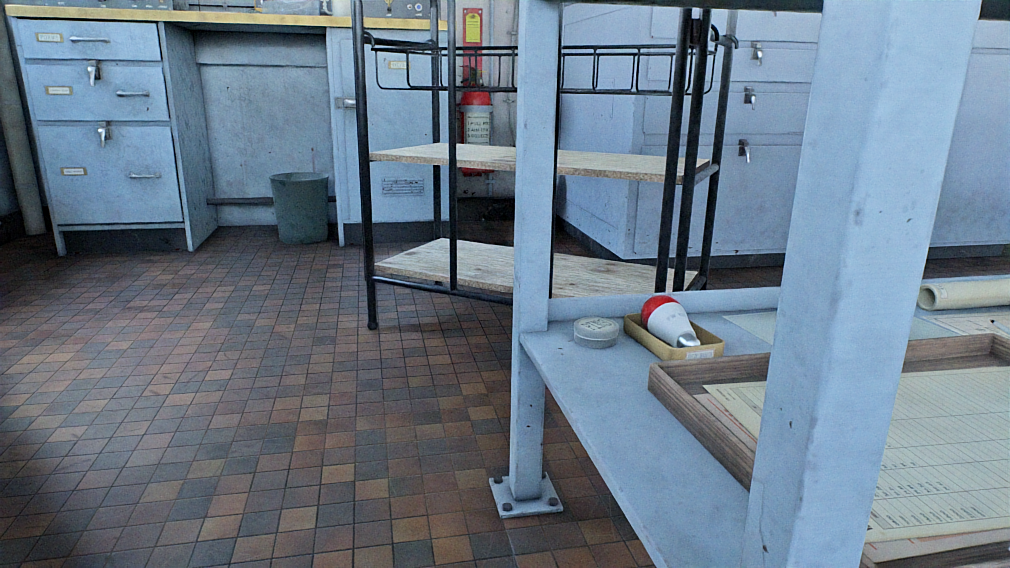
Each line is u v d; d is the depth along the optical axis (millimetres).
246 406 1320
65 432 1212
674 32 2043
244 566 885
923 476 581
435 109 1915
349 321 1796
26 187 2659
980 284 1054
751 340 917
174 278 2158
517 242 914
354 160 2507
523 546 932
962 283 1052
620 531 967
